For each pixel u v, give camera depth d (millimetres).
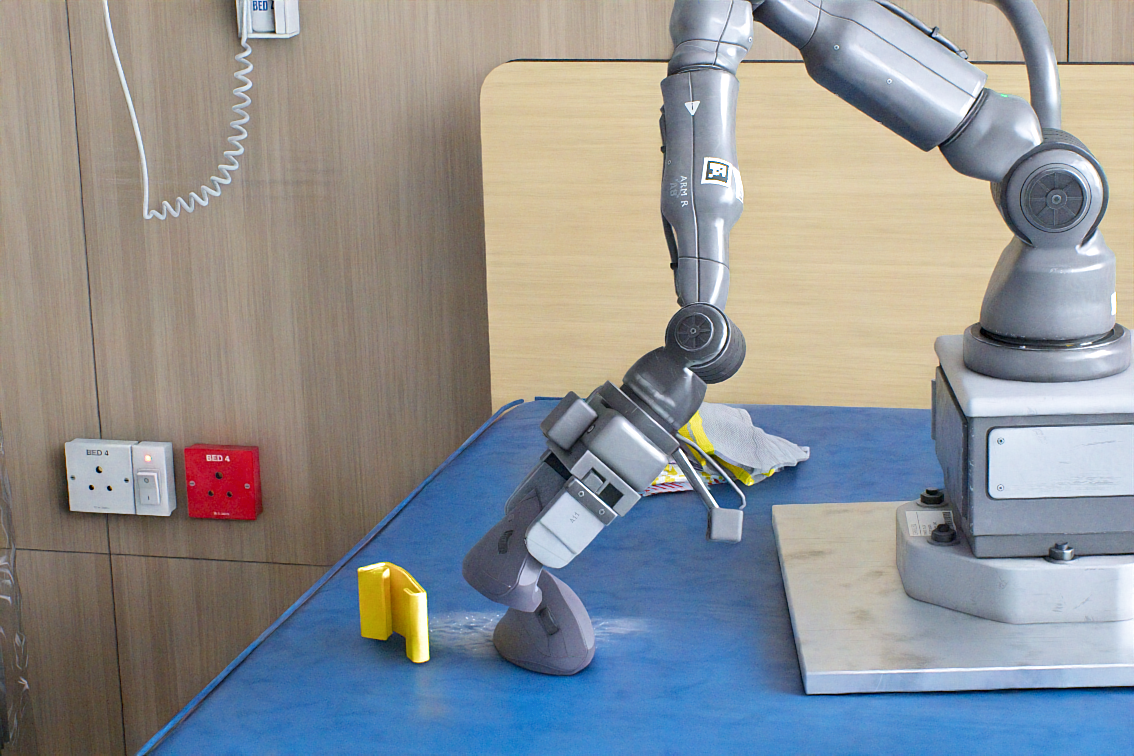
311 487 3219
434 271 3111
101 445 3245
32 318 3257
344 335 3159
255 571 3266
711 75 2038
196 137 3144
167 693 3339
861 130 2820
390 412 3169
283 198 3136
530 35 3012
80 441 3267
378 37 3057
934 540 2176
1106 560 2122
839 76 2099
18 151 3206
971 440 2103
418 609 2125
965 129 2117
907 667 2044
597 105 2885
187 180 3160
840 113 2821
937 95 2103
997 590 2124
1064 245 2128
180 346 3216
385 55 3061
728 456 2539
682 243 2018
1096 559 2125
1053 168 2106
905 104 2102
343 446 3195
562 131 2902
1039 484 2107
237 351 3199
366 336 3153
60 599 3344
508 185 2932
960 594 2151
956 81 2113
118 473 3248
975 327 2200
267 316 3178
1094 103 2753
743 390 2921
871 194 2834
